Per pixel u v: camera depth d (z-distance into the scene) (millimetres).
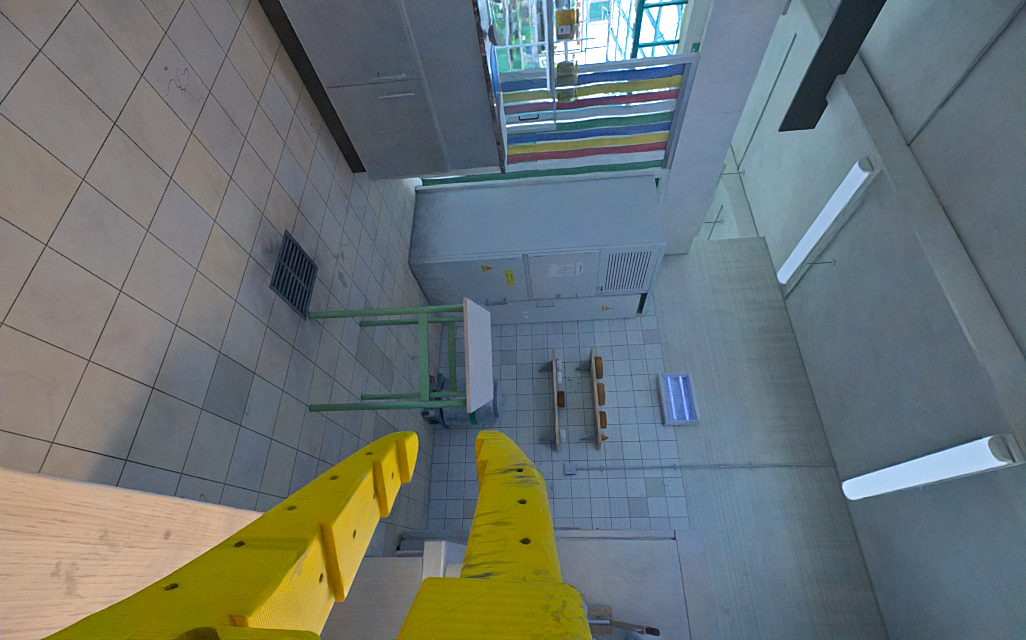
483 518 79
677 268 4721
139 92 1328
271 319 1892
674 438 3961
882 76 3002
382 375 3054
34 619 248
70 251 1116
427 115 2311
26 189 1029
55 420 1065
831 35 2905
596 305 4292
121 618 58
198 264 1517
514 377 4373
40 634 251
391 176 2674
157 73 1393
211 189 1592
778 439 3871
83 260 1146
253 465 1738
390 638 861
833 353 3683
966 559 2548
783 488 3700
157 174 1375
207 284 1552
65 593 264
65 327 1096
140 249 1306
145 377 1302
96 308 1173
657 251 3599
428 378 2103
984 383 2167
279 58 2041
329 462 2305
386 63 2073
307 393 2134
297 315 2084
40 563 252
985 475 2409
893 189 2682
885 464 3152
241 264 1726
